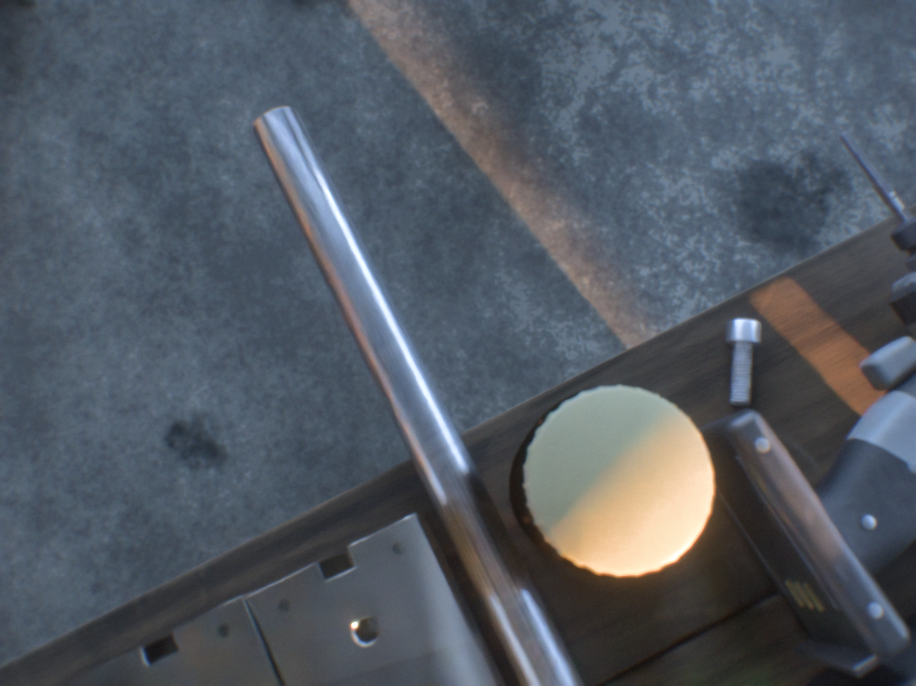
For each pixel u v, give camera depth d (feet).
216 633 1.120
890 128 3.698
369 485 1.429
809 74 3.751
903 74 3.745
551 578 1.396
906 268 1.486
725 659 1.369
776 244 3.608
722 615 1.383
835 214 3.629
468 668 1.107
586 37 3.799
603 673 1.367
